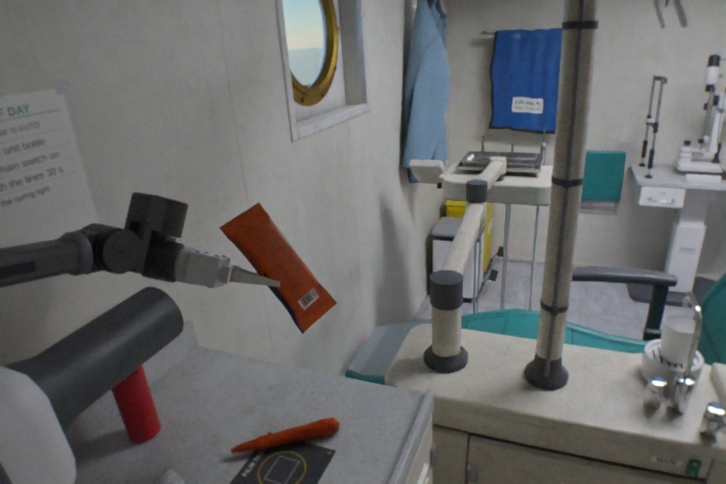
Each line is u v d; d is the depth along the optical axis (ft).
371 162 6.154
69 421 1.276
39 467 1.088
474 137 9.982
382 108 6.347
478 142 9.991
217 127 3.348
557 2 8.462
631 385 3.084
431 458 2.779
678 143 8.609
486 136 9.882
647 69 8.342
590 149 9.231
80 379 1.316
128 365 1.472
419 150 7.002
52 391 1.230
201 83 3.152
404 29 6.892
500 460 3.112
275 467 2.258
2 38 1.957
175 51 2.907
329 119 4.911
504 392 3.121
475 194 4.586
